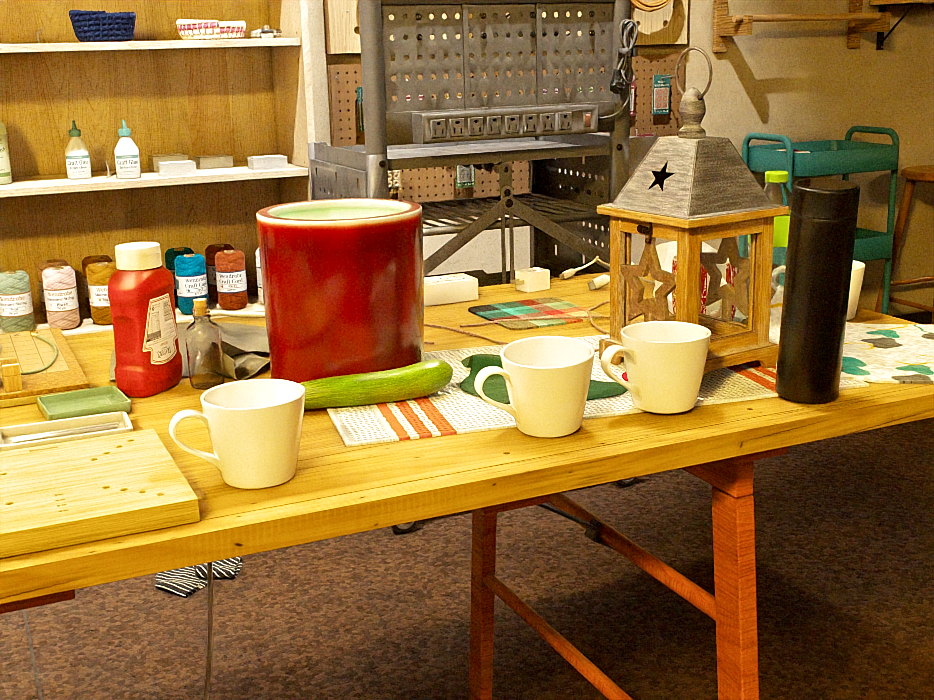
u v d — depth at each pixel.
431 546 2.674
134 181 2.795
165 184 2.827
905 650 2.173
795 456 3.183
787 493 2.928
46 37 2.904
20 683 2.138
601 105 2.720
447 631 2.287
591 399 1.239
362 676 2.132
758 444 1.155
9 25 2.863
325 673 2.145
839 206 1.146
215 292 3.087
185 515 0.949
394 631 2.292
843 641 2.211
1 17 2.852
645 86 3.630
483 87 2.592
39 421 1.227
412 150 2.934
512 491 1.047
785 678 2.089
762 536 2.682
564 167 3.067
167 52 3.031
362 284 1.235
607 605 2.375
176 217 3.134
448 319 1.631
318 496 1.004
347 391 1.222
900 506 2.831
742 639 1.257
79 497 0.960
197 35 2.862
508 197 2.656
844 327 1.202
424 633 2.281
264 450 1.007
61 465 1.035
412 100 2.526
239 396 1.071
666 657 2.170
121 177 2.820
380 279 1.242
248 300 3.118
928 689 2.043
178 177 2.836
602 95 2.726
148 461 1.039
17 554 0.899
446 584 2.485
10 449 1.106
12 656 2.234
